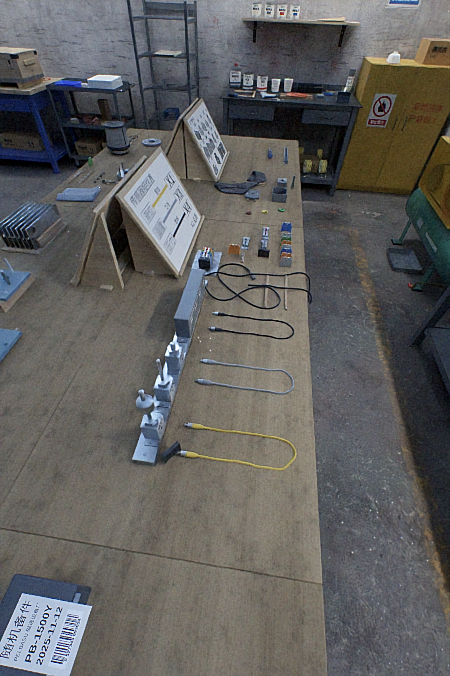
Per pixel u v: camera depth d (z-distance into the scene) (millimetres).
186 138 1586
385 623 1114
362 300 2305
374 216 3204
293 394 816
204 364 874
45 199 1523
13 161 3928
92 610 522
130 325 968
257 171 1758
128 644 496
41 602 470
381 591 1174
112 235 1280
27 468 673
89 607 468
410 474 1467
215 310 1024
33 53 3160
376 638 1087
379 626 1108
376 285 2430
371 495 1400
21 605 467
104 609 523
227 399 801
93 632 504
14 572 553
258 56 3190
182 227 1231
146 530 602
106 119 3588
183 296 915
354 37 2994
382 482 1439
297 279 1149
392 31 2930
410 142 3181
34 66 3193
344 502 1377
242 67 3272
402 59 3032
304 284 1130
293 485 664
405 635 1094
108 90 3156
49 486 650
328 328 2100
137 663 482
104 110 3524
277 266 1200
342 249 2765
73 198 1512
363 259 2668
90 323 969
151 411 617
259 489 657
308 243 2817
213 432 740
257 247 1287
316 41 3050
